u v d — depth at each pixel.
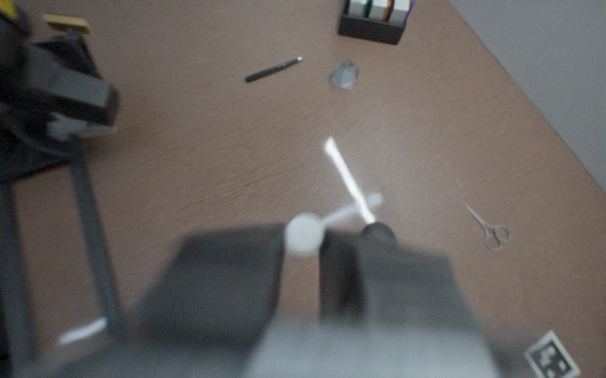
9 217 0.416
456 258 0.427
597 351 0.392
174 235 0.425
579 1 0.396
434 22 0.576
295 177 0.460
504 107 0.515
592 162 0.467
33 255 0.410
